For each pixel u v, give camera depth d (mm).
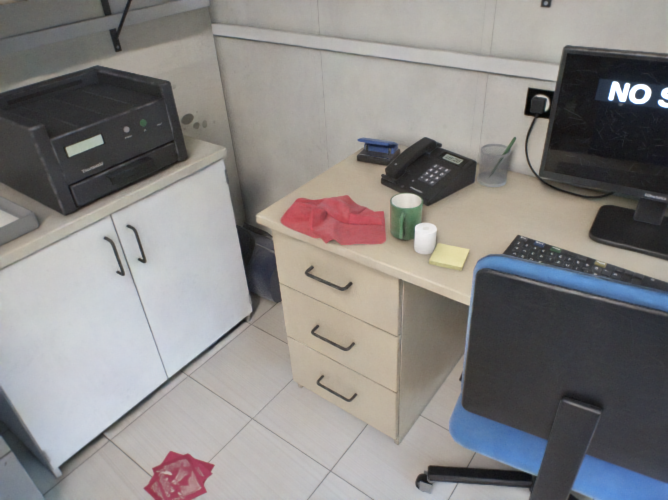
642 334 698
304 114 1944
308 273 1380
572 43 1279
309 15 1713
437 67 1527
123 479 1582
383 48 1585
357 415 1651
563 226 1276
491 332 828
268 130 2109
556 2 1257
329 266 1364
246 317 2122
